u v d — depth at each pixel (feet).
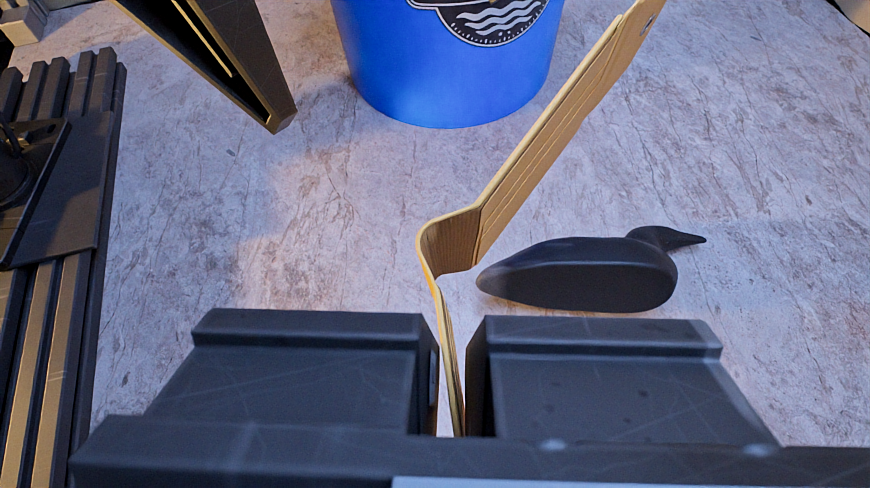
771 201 1.705
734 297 1.521
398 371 0.172
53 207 1.624
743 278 1.554
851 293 1.511
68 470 1.278
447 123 1.922
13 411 1.287
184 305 1.583
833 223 1.648
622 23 0.493
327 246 1.680
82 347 1.461
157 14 0.391
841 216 1.661
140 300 1.599
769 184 1.744
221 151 1.935
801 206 1.689
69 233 1.564
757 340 1.445
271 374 0.170
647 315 1.502
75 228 1.574
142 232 1.743
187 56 0.399
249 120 2.020
